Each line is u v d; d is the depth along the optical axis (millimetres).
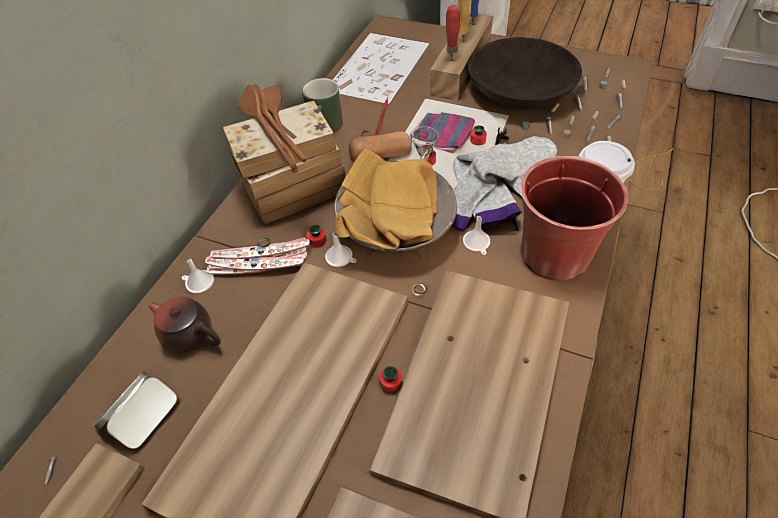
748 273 1865
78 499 744
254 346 883
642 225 2014
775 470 1458
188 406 842
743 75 2399
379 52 1446
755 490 1429
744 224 1998
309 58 1350
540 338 871
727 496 1423
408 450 768
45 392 867
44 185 767
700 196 2094
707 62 2409
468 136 1217
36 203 763
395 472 750
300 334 893
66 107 766
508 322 892
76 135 794
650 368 1656
